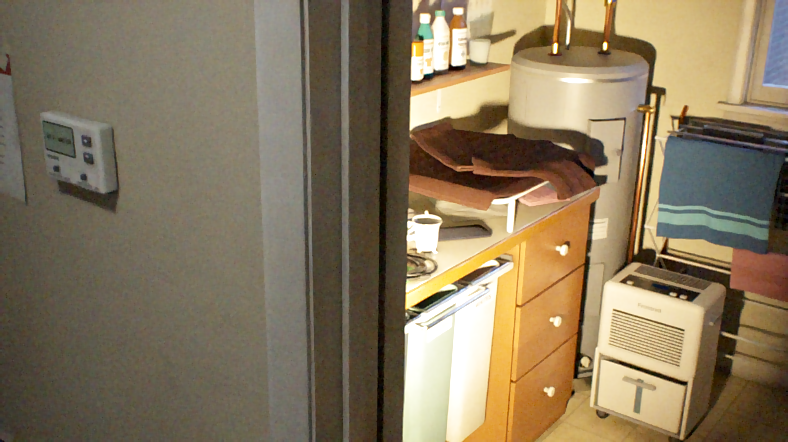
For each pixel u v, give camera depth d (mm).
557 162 2782
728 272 3333
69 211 1250
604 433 3247
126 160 1134
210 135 1020
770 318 3506
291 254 975
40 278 1353
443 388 2626
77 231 1252
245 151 991
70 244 1273
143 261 1172
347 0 908
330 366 1046
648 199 3684
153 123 1079
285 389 1041
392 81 1012
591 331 3497
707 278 3620
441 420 2667
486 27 3383
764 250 3041
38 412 1480
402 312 1130
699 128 3309
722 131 3246
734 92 3340
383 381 1147
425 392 2544
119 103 1110
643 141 3279
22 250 1363
